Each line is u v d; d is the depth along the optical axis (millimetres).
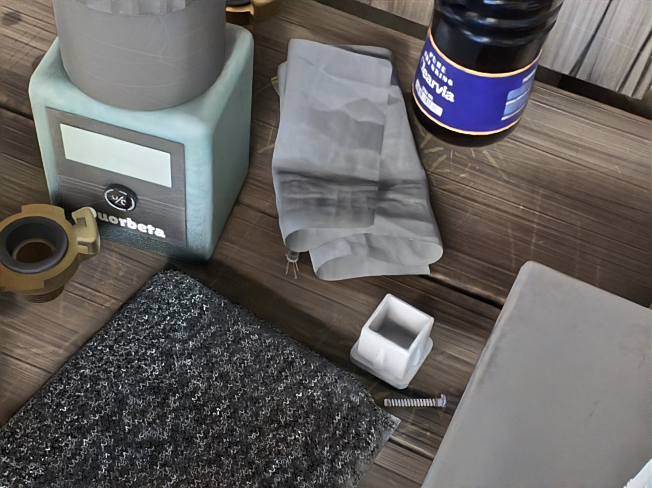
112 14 388
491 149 568
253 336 458
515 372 378
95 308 487
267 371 448
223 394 439
